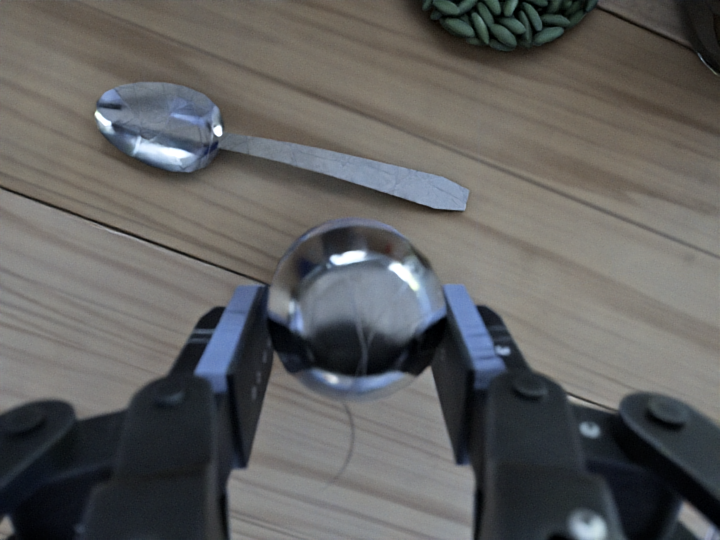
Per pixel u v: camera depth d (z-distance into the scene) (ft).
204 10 0.565
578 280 0.621
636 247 0.622
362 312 0.291
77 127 0.567
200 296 0.592
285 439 0.614
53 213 0.573
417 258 0.312
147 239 0.584
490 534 0.171
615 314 0.628
